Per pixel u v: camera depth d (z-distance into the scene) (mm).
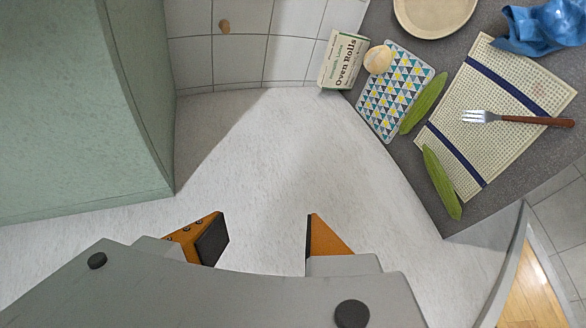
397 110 447
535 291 431
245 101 520
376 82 491
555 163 136
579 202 297
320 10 421
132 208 279
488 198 255
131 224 262
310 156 440
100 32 93
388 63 416
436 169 339
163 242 60
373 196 405
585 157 274
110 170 204
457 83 282
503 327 544
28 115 94
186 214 301
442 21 264
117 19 113
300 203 362
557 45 93
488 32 193
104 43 101
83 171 181
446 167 342
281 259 290
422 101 343
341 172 429
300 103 564
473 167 281
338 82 556
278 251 298
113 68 121
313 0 393
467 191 297
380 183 433
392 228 362
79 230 221
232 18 373
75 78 105
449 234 343
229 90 541
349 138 510
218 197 335
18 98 79
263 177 381
